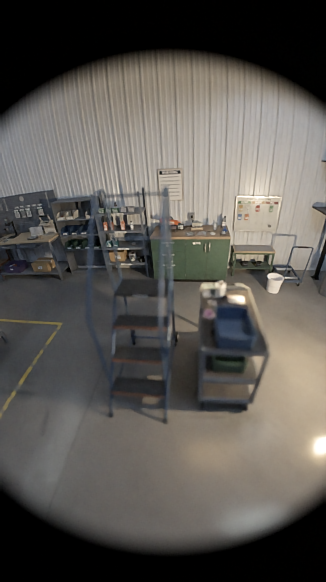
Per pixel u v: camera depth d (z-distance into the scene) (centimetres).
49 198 404.8
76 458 182.0
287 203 369.9
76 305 375.1
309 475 158.4
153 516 145.7
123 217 419.8
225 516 142.7
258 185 360.1
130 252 447.5
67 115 320.5
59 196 405.2
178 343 292.0
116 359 211.7
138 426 206.0
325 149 310.2
